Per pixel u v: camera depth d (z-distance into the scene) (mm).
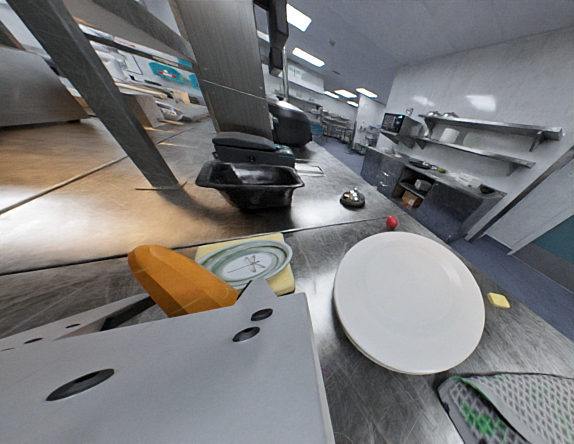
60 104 446
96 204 249
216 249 212
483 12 1218
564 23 1119
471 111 1744
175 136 611
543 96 1287
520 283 1494
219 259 191
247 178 382
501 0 1094
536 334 256
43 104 412
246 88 545
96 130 476
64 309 144
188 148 542
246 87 544
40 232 193
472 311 231
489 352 211
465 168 1887
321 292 222
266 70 3792
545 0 1015
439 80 1996
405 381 163
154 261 84
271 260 212
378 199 598
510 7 1122
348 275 228
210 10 417
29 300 143
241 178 375
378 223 437
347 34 2068
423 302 232
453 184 1435
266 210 353
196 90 2543
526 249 1854
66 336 55
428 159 2307
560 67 1194
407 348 167
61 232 200
